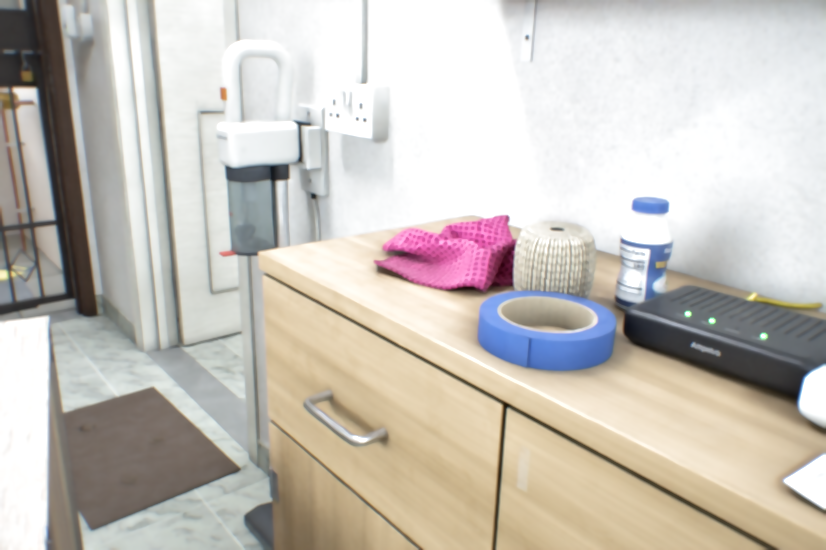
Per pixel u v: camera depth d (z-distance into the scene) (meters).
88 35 2.280
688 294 0.601
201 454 1.872
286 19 1.331
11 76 2.539
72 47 2.505
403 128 1.114
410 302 0.652
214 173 2.434
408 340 0.598
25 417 0.789
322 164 1.301
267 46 1.201
